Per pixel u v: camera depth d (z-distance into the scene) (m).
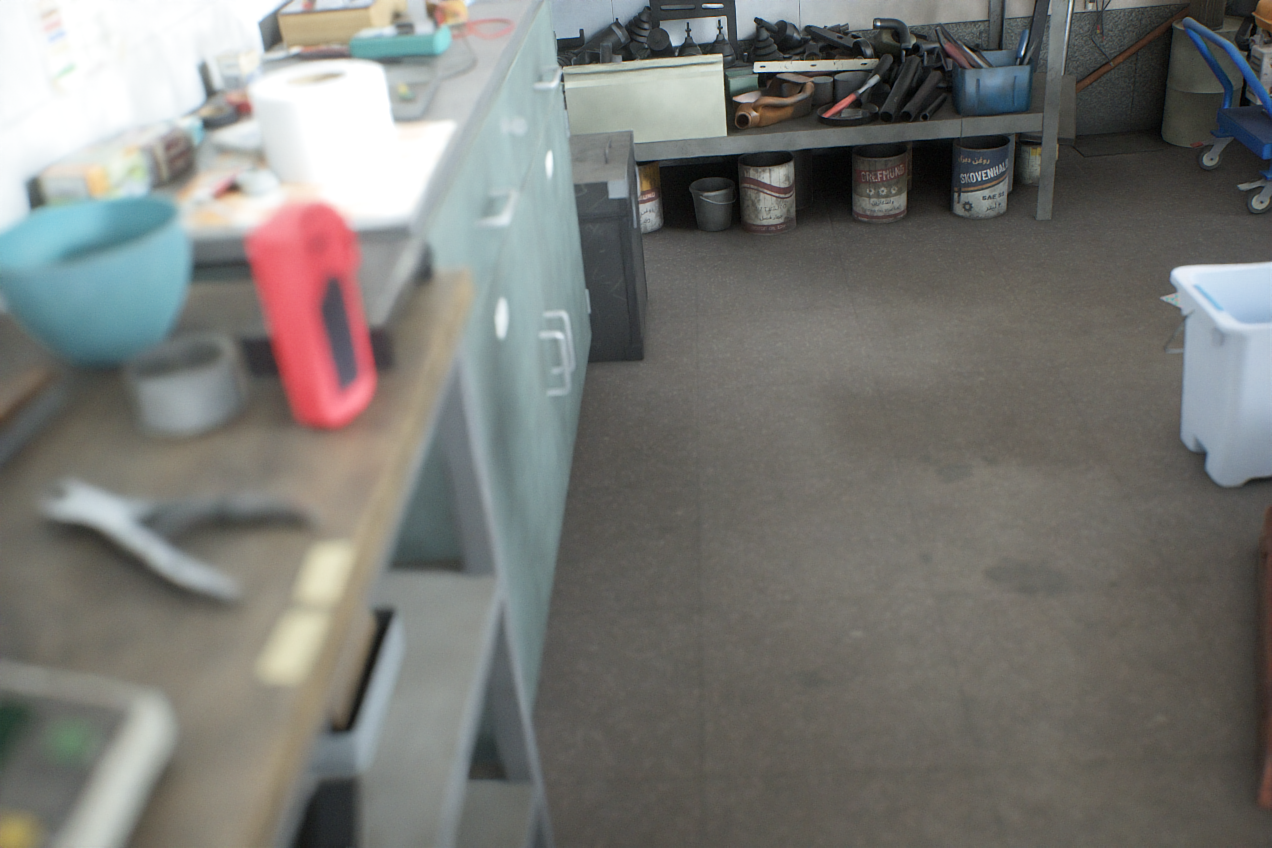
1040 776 1.773
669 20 4.076
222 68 1.894
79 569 0.887
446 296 1.259
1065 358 2.846
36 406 1.101
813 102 3.700
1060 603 2.099
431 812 1.142
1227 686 1.895
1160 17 4.011
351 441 1.014
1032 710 1.887
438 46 2.025
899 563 2.234
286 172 1.485
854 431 2.648
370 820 1.140
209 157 1.631
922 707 1.914
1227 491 2.337
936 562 2.227
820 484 2.481
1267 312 2.418
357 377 1.051
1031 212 3.640
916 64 3.589
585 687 2.022
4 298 1.122
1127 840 1.663
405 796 1.162
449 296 1.259
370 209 1.388
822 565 2.249
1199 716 1.846
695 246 3.642
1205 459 2.437
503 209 1.866
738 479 2.524
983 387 2.763
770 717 1.924
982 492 2.406
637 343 3.008
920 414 2.685
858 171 3.634
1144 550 2.204
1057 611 2.081
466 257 1.575
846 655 2.033
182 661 0.786
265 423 1.055
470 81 1.861
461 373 1.330
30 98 1.437
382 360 1.115
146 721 0.686
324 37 2.165
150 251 1.122
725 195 3.678
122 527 0.895
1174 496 2.338
